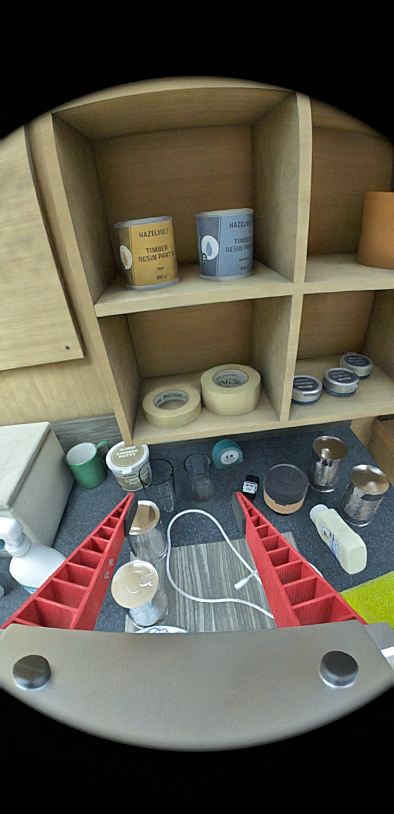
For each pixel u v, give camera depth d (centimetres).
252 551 13.0
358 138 43.8
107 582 10.9
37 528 56.5
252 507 15.4
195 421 55.0
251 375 57.0
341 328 67.0
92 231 40.3
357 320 66.0
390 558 52.7
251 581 52.7
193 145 44.6
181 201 49.8
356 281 38.6
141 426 55.3
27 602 8.1
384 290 58.7
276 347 49.5
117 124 35.3
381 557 53.2
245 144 44.9
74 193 33.1
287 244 38.1
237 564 55.6
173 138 43.7
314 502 65.3
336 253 56.2
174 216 51.2
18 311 57.6
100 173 45.9
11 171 42.6
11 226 48.2
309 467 67.7
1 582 49.7
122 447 72.7
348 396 57.0
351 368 60.3
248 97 28.4
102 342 41.2
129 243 38.7
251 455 79.0
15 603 51.8
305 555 55.8
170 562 57.1
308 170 30.4
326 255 54.6
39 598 8.3
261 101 29.9
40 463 60.9
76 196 33.9
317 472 64.9
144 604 41.2
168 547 59.3
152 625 46.8
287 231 37.3
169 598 51.5
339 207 51.6
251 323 64.8
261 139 39.7
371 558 53.3
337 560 54.1
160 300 38.4
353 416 53.4
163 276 41.7
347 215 52.5
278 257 42.4
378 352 64.3
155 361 68.4
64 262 55.2
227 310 62.6
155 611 44.7
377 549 54.6
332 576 51.7
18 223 48.0
